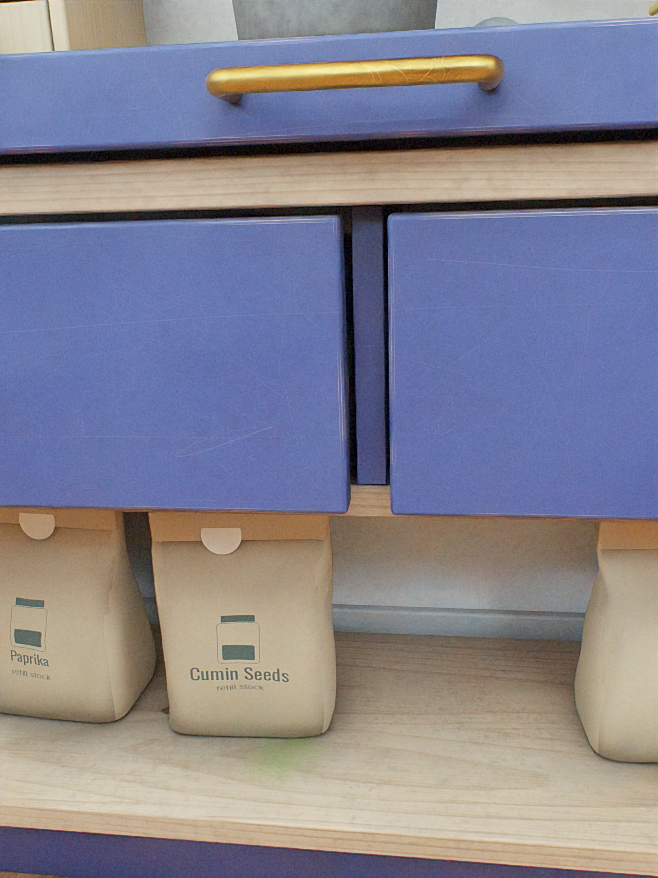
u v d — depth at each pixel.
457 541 0.683
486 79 0.305
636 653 0.506
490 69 0.302
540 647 0.663
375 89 0.341
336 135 0.349
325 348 0.391
